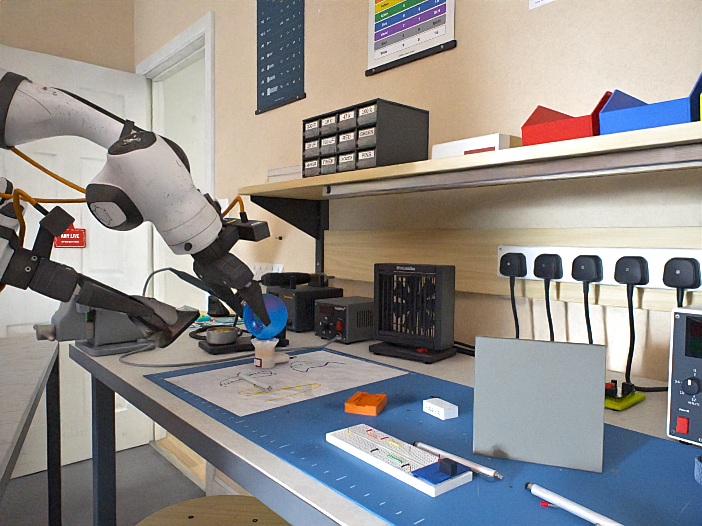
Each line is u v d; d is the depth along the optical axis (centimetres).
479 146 89.8
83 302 62.6
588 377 51.7
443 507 44.9
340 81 152.9
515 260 98.5
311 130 119.0
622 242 89.9
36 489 231.7
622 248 86.4
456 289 117.3
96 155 259.0
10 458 64.1
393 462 51.9
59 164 248.0
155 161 71.5
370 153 101.0
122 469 252.5
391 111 101.2
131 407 275.8
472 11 117.1
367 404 68.6
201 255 80.7
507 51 110.6
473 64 117.2
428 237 123.2
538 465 53.5
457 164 83.1
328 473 51.2
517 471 52.0
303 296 128.3
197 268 85.7
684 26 85.5
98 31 275.3
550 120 82.4
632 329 85.2
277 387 80.1
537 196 106.1
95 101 257.8
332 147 115.4
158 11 259.6
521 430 54.1
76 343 108.7
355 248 143.4
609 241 91.5
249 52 192.6
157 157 71.7
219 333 104.6
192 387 79.7
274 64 179.1
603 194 96.0
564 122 72.4
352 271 144.6
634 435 62.1
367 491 47.6
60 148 248.0
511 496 46.9
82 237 255.5
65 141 249.3
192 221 76.2
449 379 87.0
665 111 62.9
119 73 264.8
